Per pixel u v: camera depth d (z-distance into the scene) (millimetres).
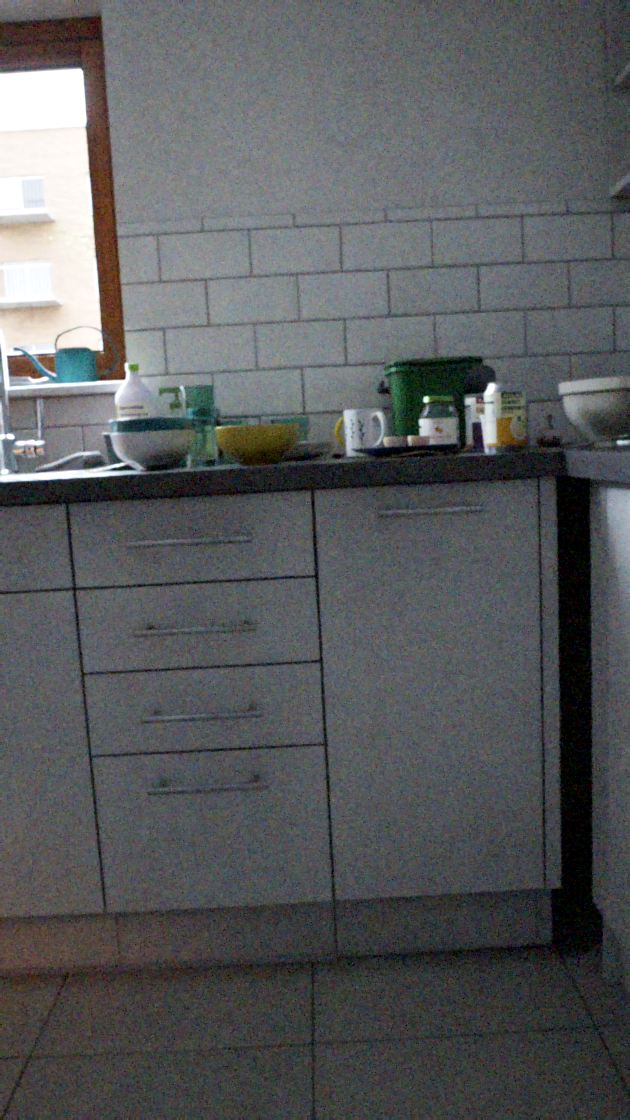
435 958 1568
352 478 1359
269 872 1489
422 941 1579
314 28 1844
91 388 1905
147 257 1898
